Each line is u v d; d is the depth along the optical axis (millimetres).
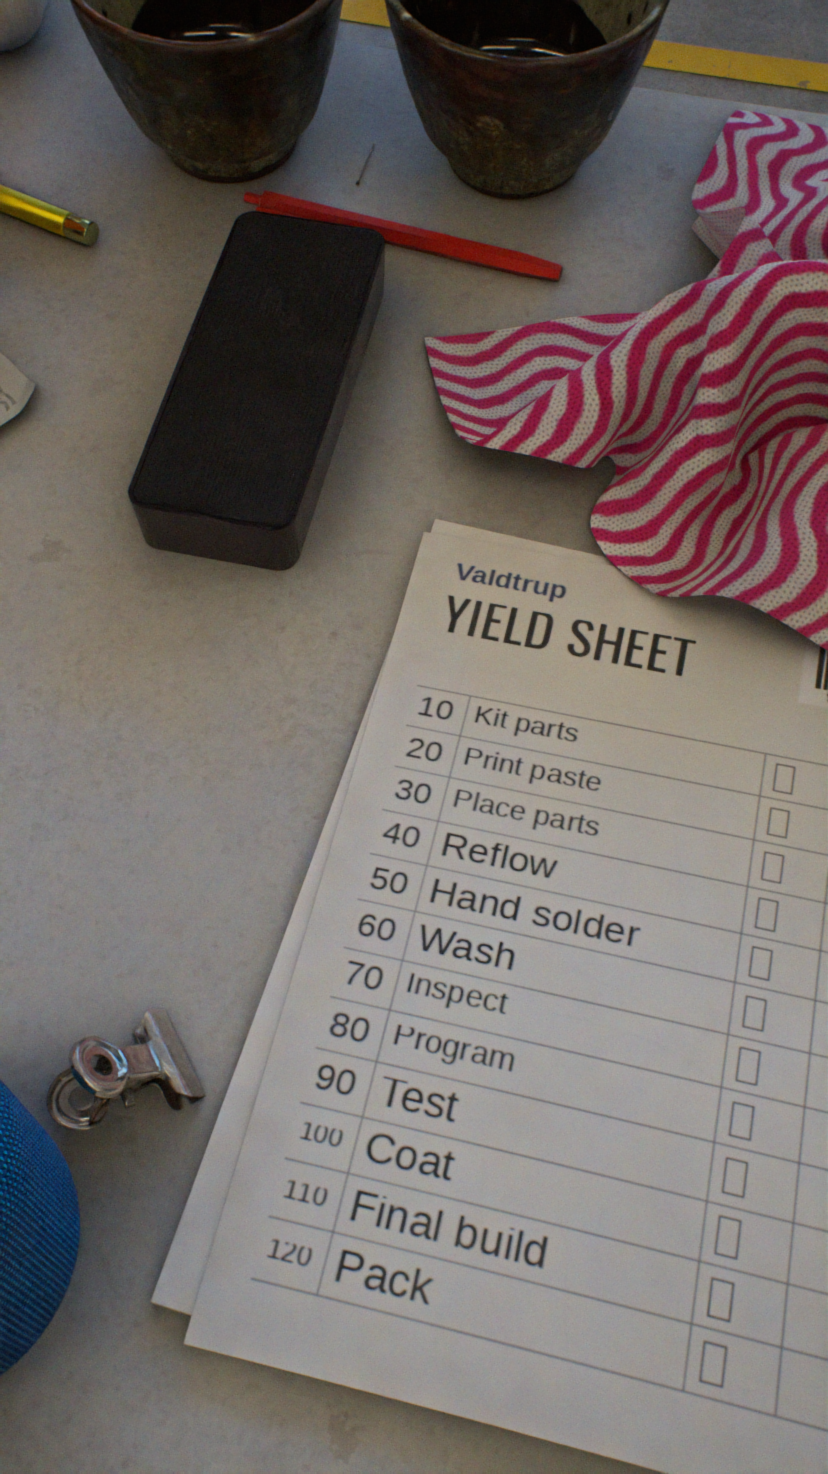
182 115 575
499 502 542
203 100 566
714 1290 402
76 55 668
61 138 641
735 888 459
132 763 489
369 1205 413
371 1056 434
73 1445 390
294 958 451
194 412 530
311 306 555
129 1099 420
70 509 542
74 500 544
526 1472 385
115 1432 391
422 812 474
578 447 515
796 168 613
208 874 469
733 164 599
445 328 585
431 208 618
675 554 526
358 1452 388
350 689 502
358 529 536
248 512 507
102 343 583
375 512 540
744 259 536
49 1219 367
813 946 450
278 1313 400
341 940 452
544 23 620
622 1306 400
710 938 451
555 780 479
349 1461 387
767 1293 401
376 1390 391
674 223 612
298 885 466
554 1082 430
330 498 544
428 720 491
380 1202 414
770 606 480
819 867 463
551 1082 430
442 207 619
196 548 526
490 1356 394
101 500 544
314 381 537
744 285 494
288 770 487
